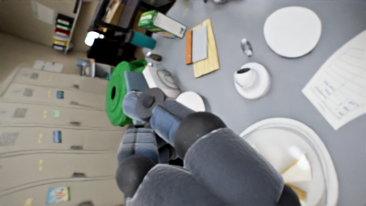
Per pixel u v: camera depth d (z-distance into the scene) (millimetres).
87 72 2260
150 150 63
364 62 251
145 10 2210
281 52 386
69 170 1196
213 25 588
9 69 1622
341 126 267
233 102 504
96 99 1974
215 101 555
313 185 286
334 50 283
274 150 383
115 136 1832
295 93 363
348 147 255
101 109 1934
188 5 714
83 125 1619
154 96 75
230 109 510
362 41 256
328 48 292
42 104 1348
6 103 1135
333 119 279
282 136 372
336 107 276
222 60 547
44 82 1503
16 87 1256
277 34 400
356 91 253
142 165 53
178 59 722
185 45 697
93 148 1540
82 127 1594
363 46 254
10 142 1000
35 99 1316
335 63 281
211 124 56
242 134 454
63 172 1139
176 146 59
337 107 275
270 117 412
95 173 1377
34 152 1053
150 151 63
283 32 384
